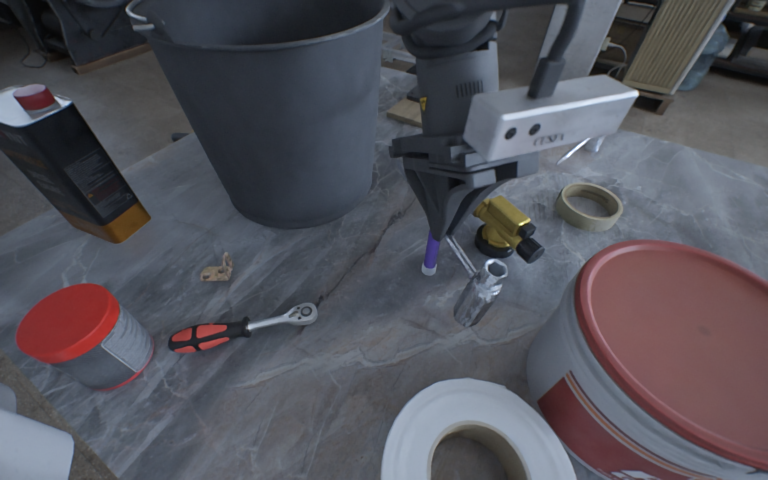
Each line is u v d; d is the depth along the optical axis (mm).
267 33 556
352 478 319
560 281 468
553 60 157
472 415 306
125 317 355
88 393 368
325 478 319
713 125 2328
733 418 227
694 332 268
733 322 273
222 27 518
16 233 522
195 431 345
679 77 2245
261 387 373
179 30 465
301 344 406
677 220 548
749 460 209
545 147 183
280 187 461
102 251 499
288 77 351
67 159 413
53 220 541
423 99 247
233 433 344
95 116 2366
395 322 426
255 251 501
